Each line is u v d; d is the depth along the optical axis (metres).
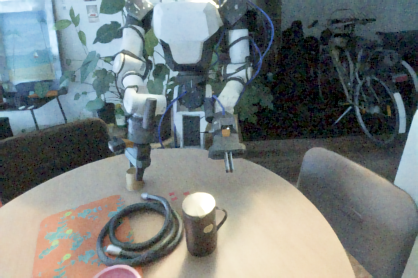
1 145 1.084
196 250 0.645
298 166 2.232
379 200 0.755
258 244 0.679
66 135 1.226
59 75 2.165
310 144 2.562
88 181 0.960
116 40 2.189
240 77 1.155
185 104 1.246
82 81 1.695
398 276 0.700
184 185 0.919
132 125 0.852
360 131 2.751
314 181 0.953
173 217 0.781
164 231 0.712
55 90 2.178
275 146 2.558
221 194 0.868
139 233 0.729
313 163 0.953
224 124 0.829
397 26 3.382
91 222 0.767
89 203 0.844
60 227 0.752
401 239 0.689
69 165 1.233
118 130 2.122
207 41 1.132
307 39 4.235
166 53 1.166
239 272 0.609
